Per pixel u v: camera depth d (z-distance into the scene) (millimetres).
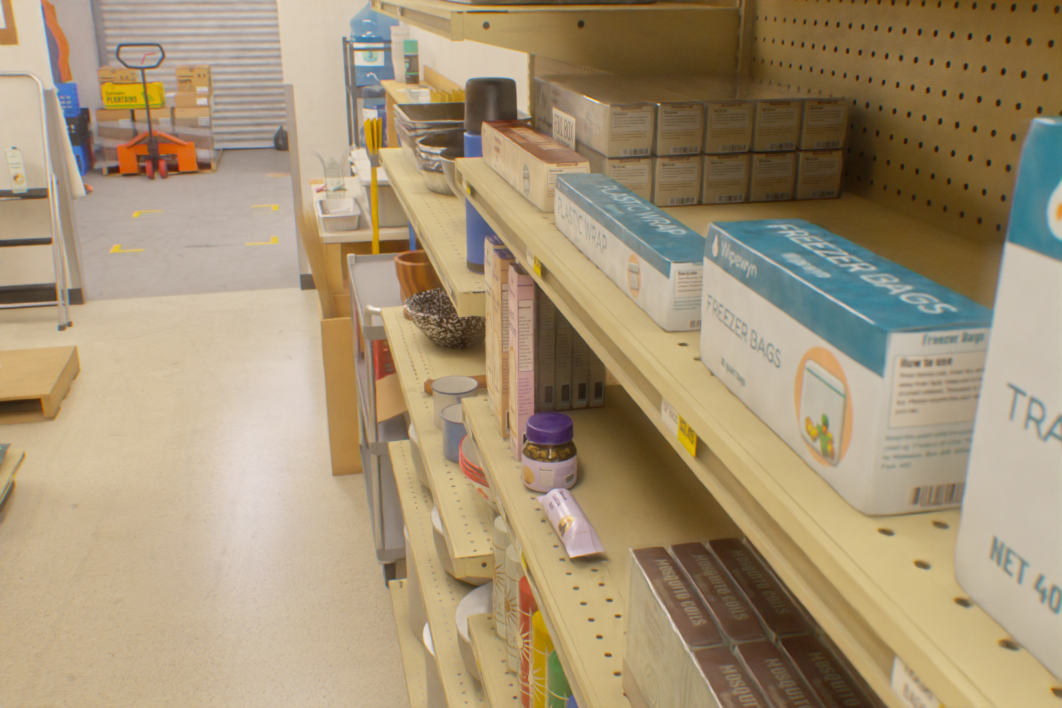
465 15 1225
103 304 5793
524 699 1318
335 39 5605
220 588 3105
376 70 5390
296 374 4769
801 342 473
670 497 1128
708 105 985
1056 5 781
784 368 492
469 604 1828
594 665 854
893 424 415
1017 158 836
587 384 1347
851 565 397
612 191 846
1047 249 322
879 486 426
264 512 3544
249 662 2770
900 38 983
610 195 831
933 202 952
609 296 729
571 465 1132
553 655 1142
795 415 485
